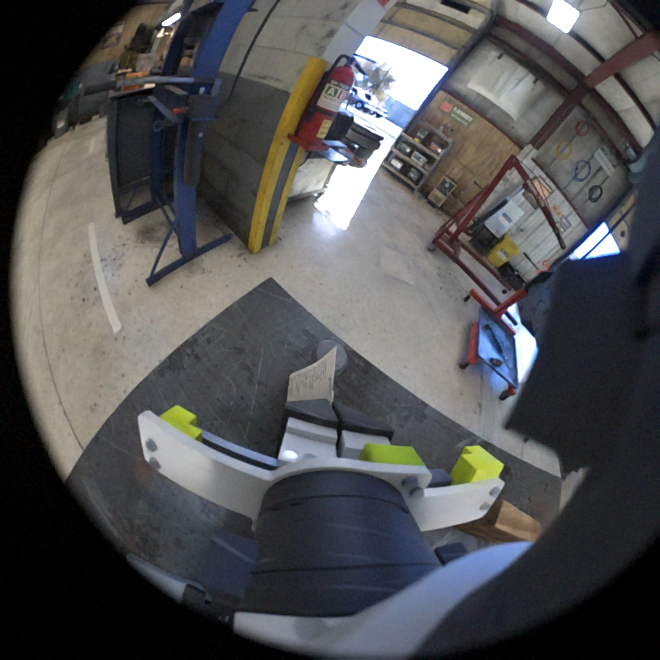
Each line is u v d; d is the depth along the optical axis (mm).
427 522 56
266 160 875
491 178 3629
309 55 530
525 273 4260
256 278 1195
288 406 84
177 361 152
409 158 3690
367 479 51
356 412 118
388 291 1787
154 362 581
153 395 114
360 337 1363
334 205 2180
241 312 233
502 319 2300
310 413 86
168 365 143
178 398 132
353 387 256
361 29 486
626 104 1068
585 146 2438
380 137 3489
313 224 1802
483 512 63
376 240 2175
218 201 1187
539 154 3055
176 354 155
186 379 149
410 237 2643
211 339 191
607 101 1483
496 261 3929
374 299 1644
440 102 3190
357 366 278
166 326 709
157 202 861
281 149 836
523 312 1673
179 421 52
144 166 726
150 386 116
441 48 2411
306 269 1462
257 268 1239
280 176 991
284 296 282
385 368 1314
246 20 395
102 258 523
